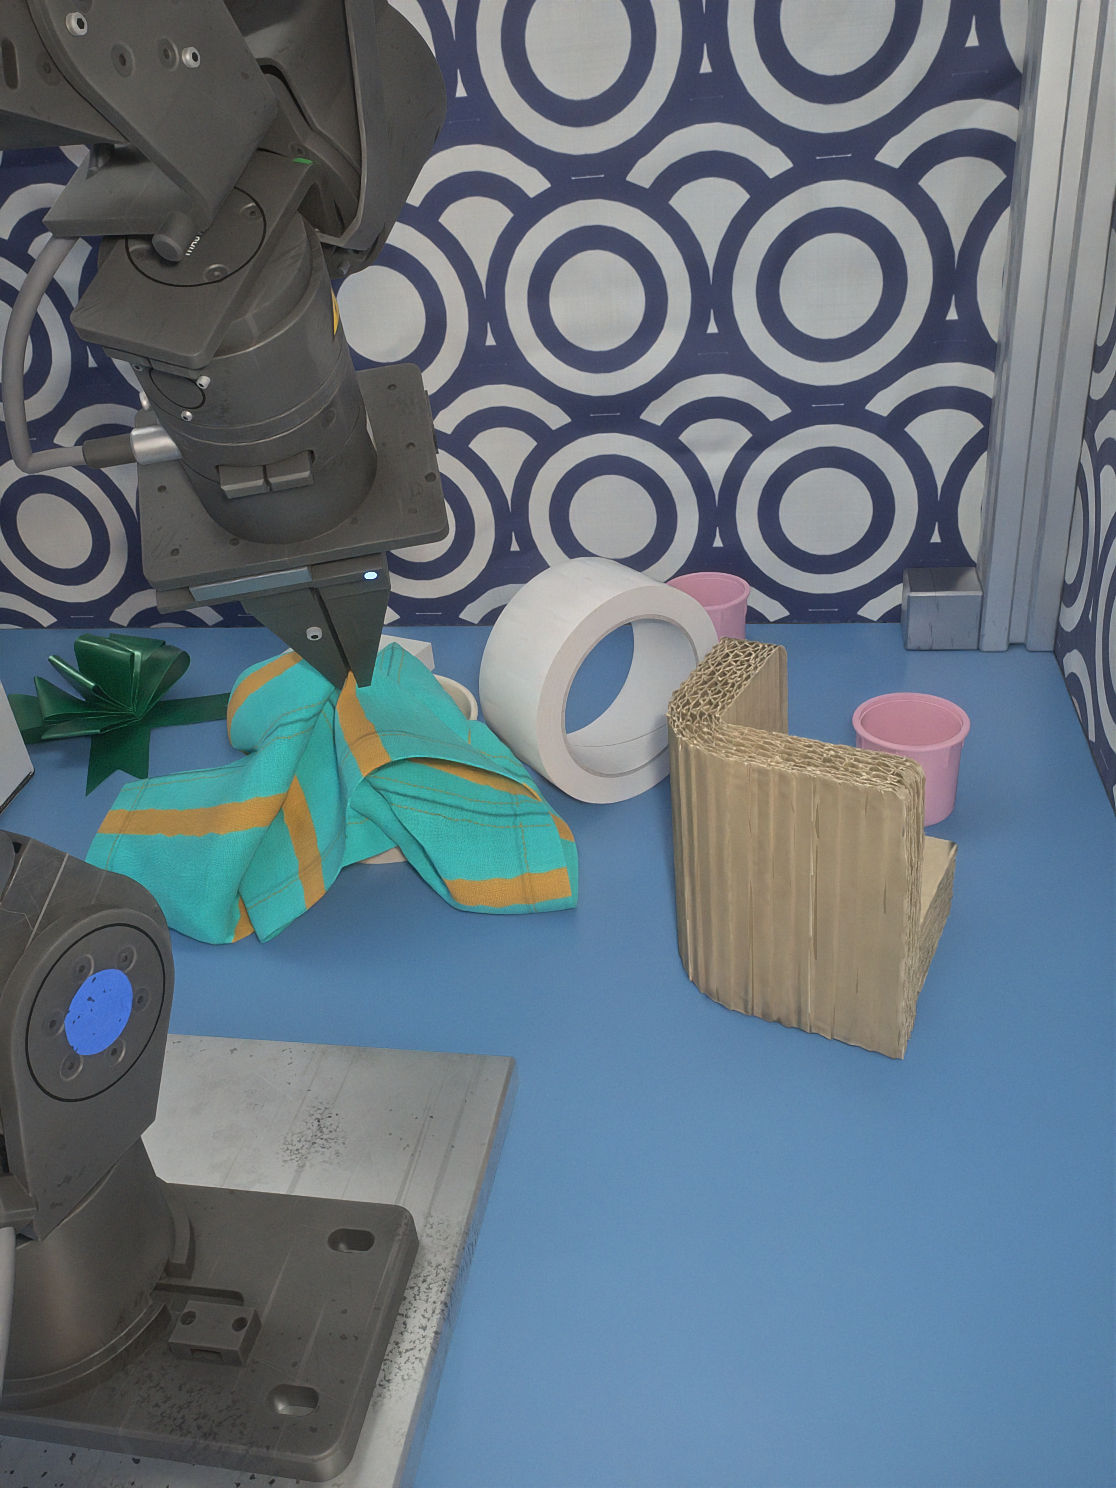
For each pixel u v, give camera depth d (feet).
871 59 1.838
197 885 1.611
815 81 1.866
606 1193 1.250
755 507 2.241
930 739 1.796
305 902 1.589
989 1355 1.065
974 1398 1.034
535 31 1.899
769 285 2.034
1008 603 2.116
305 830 1.645
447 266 2.112
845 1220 1.196
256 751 1.785
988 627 2.146
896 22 1.808
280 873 1.637
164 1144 1.302
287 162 1.067
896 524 2.210
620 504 2.286
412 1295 1.117
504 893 1.605
